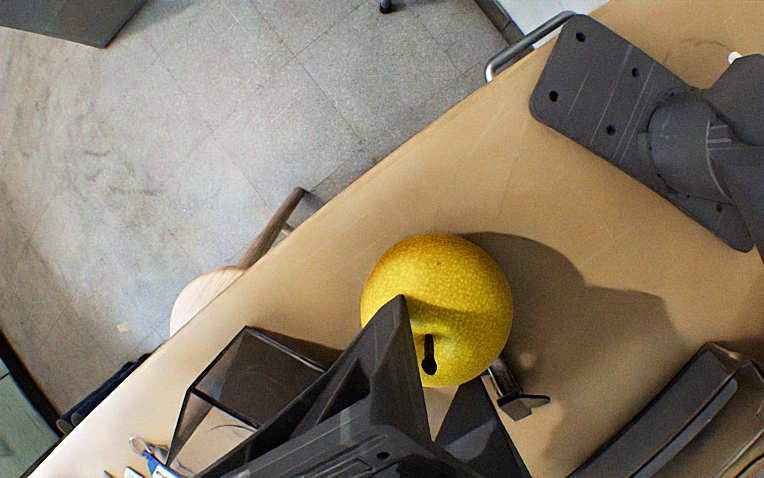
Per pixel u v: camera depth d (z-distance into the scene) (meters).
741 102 0.103
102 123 0.935
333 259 0.231
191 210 0.988
